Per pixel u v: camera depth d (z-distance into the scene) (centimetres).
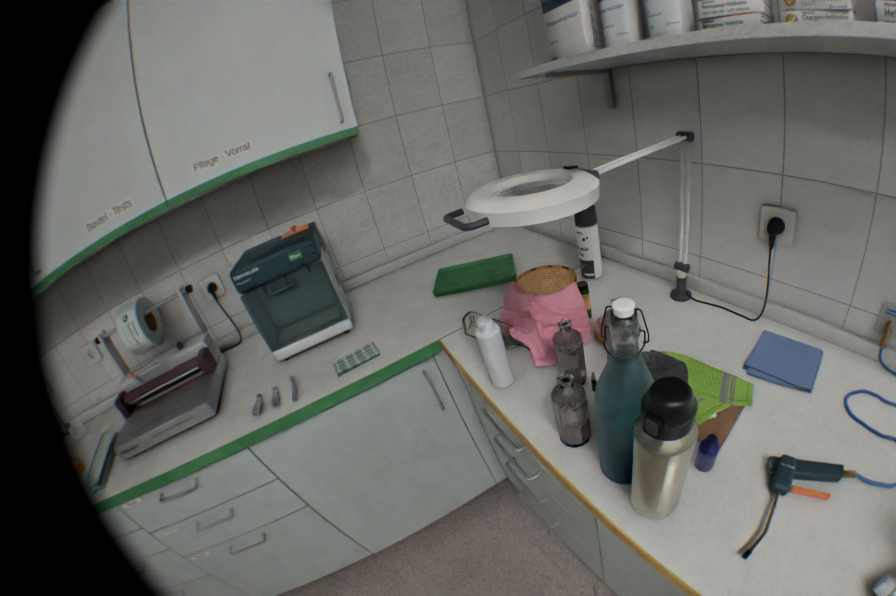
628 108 85.4
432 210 141.5
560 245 131.5
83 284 55.7
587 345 78.5
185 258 84.5
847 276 54.8
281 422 66.7
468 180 147.5
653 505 37.2
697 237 84.7
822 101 47.1
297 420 69.4
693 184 79.5
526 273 96.4
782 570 27.4
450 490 110.4
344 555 88.0
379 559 101.4
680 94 71.6
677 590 38.3
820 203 55.3
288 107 73.1
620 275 104.3
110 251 63.2
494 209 43.7
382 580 92.9
